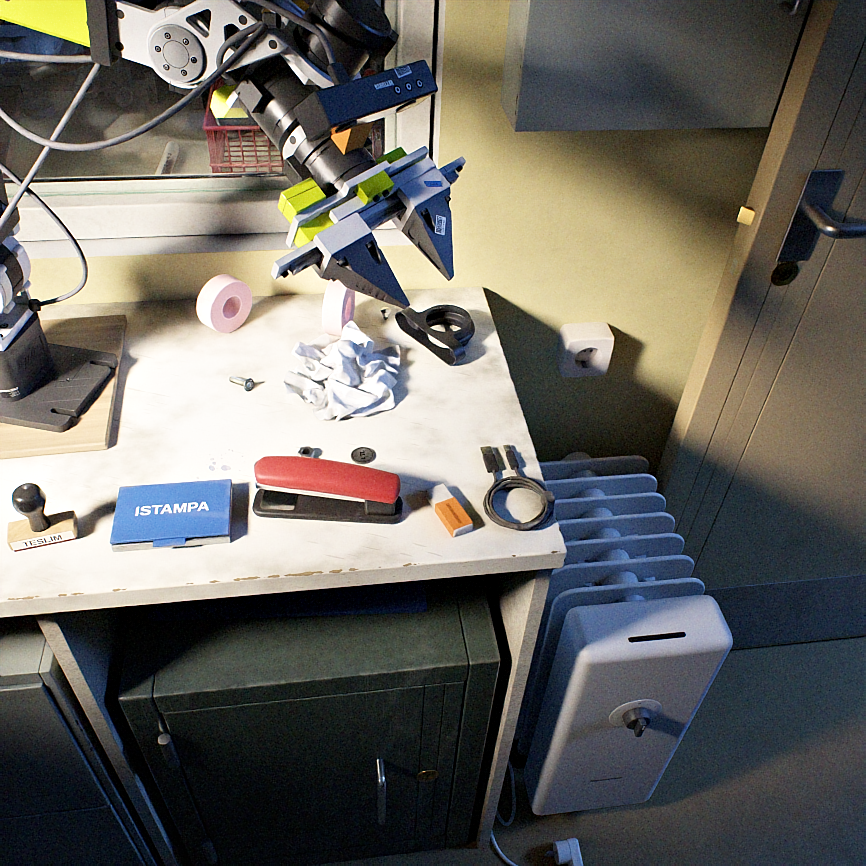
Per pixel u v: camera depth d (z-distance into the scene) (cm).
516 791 147.5
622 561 114.5
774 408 120.3
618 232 110.3
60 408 88.5
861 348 114.2
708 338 112.0
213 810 117.0
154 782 115.9
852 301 108.0
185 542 76.9
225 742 103.6
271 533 79.9
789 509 138.3
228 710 98.3
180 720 98.4
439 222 68.0
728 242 113.9
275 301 108.1
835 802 148.4
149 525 78.0
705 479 129.6
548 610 119.9
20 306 88.8
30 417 87.3
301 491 79.6
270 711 99.8
